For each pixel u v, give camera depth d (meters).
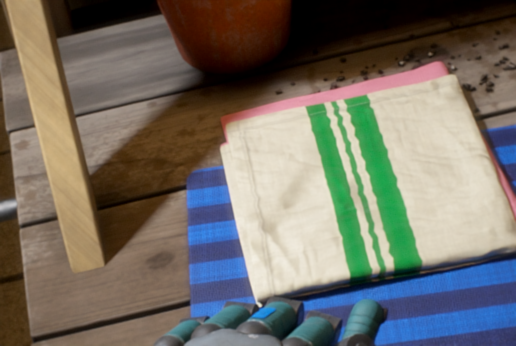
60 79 0.824
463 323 0.755
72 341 0.789
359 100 0.905
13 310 2.091
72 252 0.829
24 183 0.901
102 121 0.939
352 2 1.005
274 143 0.880
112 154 0.911
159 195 0.880
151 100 0.949
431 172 0.839
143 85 0.963
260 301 0.781
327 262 0.792
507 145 0.860
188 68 0.971
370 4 1.000
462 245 0.787
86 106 0.954
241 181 0.856
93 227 0.830
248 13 0.916
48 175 0.827
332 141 0.873
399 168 0.845
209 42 0.934
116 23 1.076
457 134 0.858
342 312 0.774
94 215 0.831
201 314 0.788
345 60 0.951
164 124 0.927
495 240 0.785
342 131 0.880
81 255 0.830
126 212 0.865
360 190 0.835
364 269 0.781
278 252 0.805
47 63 0.822
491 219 0.795
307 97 0.923
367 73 0.939
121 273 0.825
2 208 1.027
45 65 0.822
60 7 1.009
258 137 0.887
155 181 0.884
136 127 0.929
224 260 0.818
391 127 0.875
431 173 0.838
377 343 0.753
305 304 0.782
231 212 0.849
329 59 0.957
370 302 0.644
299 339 0.613
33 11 0.820
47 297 0.818
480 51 0.940
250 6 0.912
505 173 0.841
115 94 0.960
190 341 0.618
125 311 0.801
